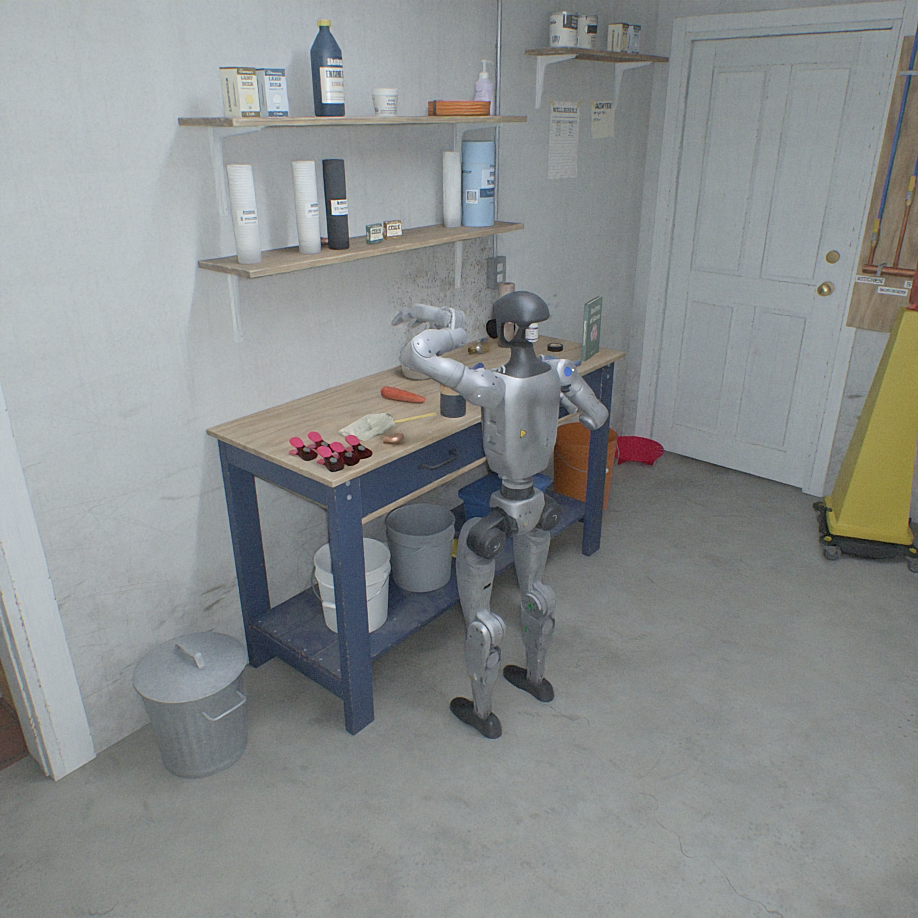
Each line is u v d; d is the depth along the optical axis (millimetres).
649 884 1903
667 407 4222
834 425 3659
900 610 2947
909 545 3197
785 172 3476
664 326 4083
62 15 1725
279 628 2521
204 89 2020
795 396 3770
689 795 2151
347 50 2330
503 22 2817
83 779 2206
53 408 1934
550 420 2053
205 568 2424
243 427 2297
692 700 2498
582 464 3517
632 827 2055
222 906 1853
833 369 3583
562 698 2508
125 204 1940
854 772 2225
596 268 3763
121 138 1891
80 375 1965
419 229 2692
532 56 2990
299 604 2644
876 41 3104
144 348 2078
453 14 2620
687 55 3562
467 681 2583
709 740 2339
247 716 2435
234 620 2571
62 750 2189
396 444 2177
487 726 2339
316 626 2531
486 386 1897
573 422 3983
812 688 2549
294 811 2104
